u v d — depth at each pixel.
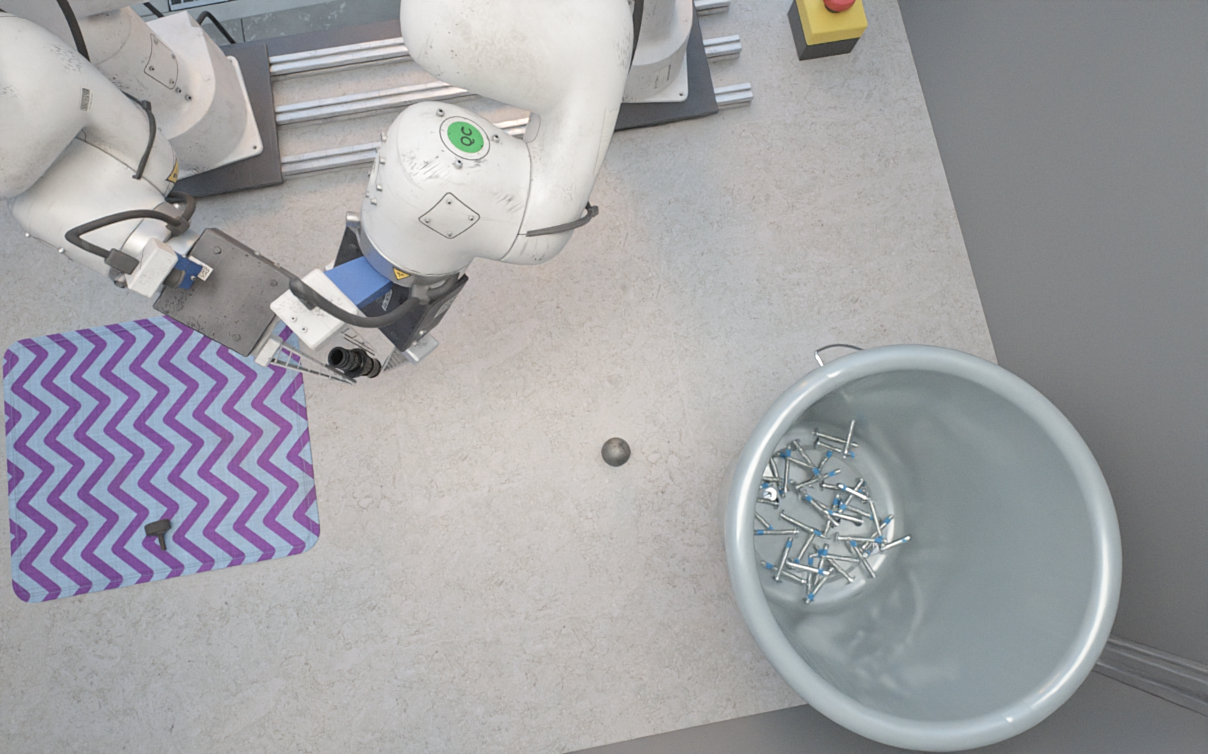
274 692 0.709
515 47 0.335
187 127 0.701
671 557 0.738
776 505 0.735
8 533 0.730
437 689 0.713
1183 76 0.502
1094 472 0.490
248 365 0.760
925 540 0.691
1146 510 0.606
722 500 0.687
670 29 0.724
